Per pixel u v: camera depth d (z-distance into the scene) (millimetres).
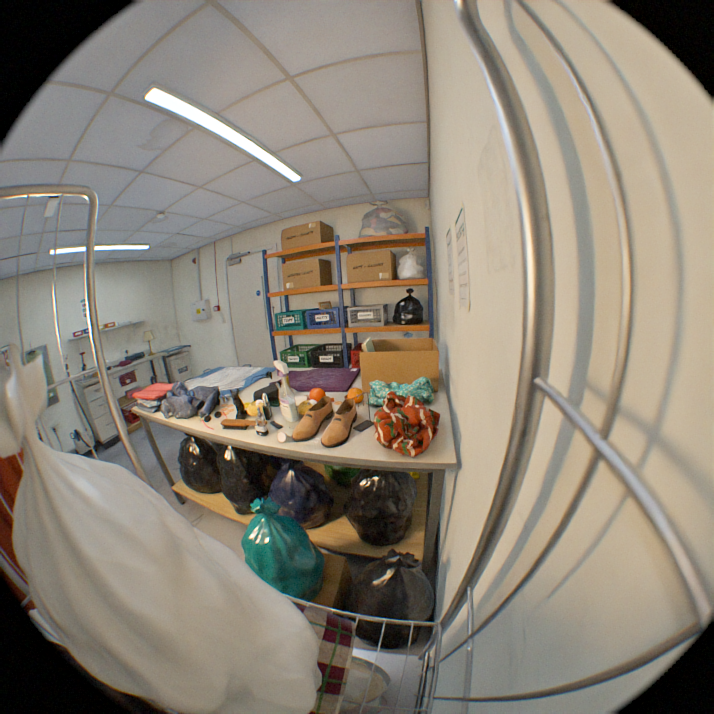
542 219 116
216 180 1394
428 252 2141
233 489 1157
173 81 323
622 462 54
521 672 68
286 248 2444
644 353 79
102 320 2122
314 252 2728
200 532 223
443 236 1273
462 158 475
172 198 1389
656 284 64
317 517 1145
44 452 52
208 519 1298
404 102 846
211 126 715
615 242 91
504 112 99
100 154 439
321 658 168
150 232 1865
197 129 732
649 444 68
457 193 642
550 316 133
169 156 850
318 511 1127
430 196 2138
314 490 1142
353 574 1019
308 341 3144
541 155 145
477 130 301
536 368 143
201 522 1256
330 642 197
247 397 1327
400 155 1475
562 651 50
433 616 696
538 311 134
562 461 163
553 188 147
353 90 739
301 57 462
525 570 171
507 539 248
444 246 1271
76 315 1660
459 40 170
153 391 1203
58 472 57
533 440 157
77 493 63
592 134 70
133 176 830
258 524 685
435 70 447
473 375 618
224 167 1247
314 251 2664
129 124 403
